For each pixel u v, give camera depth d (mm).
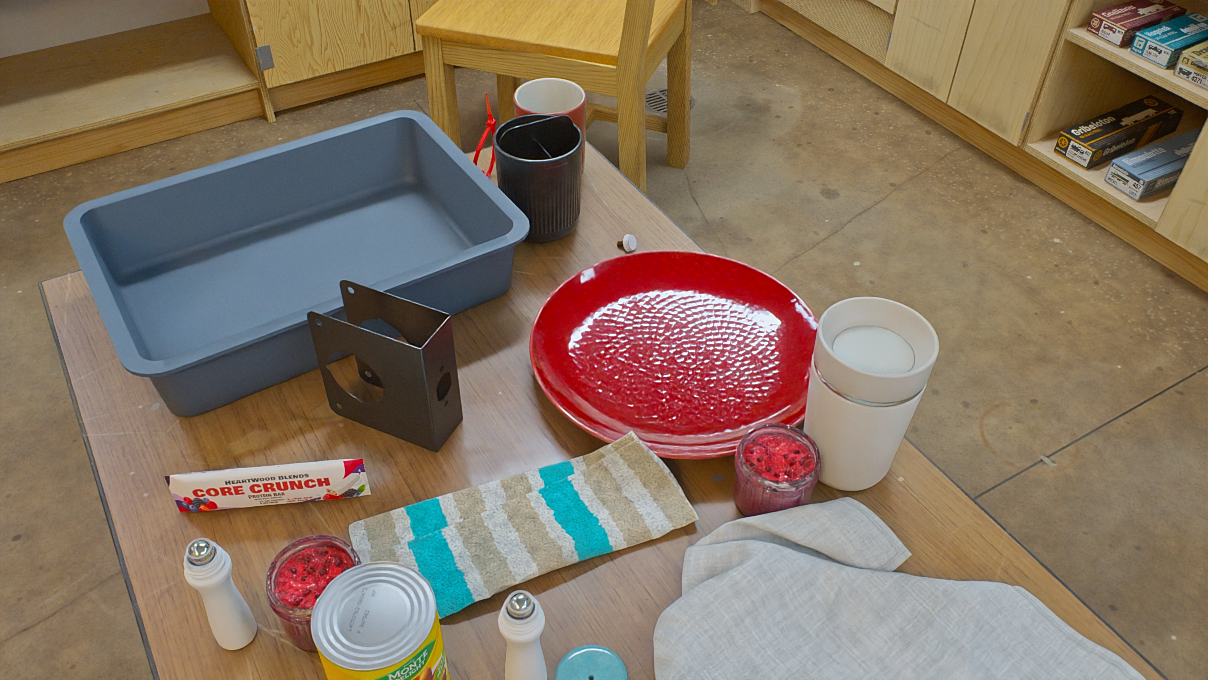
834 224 2324
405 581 633
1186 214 2076
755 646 691
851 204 2383
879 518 764
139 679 1479
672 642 681
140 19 2732
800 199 2396
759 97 2747
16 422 1845
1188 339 2051
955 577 758
